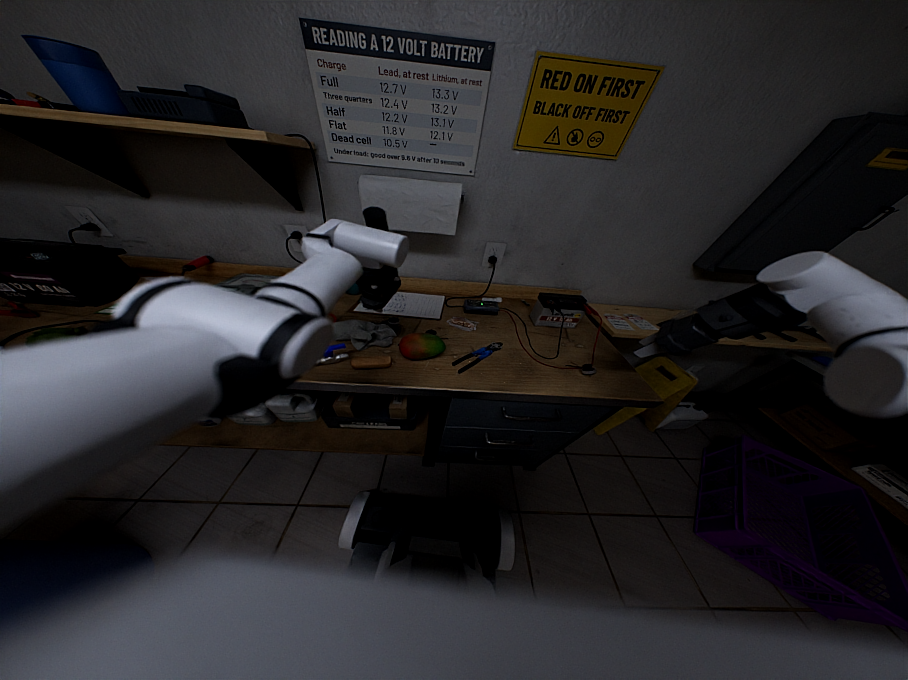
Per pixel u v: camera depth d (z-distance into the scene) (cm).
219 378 16.3
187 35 54.5
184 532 90.8
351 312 85.1
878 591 93.1
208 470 109.0
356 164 72.2
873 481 107.1
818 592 82.6
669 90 59.7
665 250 90.7
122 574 72.5
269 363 18.2
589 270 97.5
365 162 71.4
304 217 83.8
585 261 94.6
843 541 106.2
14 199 81.0
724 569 94.8
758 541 87.7
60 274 67.1
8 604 50.7
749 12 51.0
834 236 76.8
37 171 74.8
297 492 104.7
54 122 60.5
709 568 94.7
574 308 81.2
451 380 61.2
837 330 26.9
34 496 9.4
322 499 103.3
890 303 25.8
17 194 79.8
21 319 67.2
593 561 93.6
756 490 121.9
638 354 52.2
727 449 124.9
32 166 73.9
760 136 65.9
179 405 14.0
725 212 80.5
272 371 18.6
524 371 66.4
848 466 113.8
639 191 76.3
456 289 103.3
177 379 14.1
